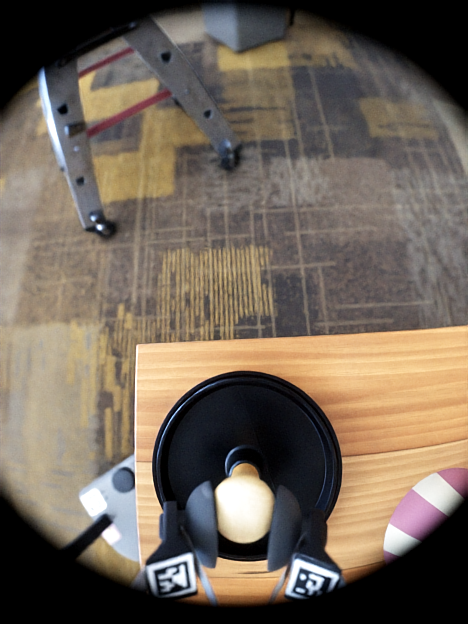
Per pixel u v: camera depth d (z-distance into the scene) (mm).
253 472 145
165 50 611
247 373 184
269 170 1113
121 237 1084
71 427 915
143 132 1217
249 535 107
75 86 575
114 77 1351
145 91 1293
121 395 933
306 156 1120
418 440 188
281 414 181
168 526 101
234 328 963
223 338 957
